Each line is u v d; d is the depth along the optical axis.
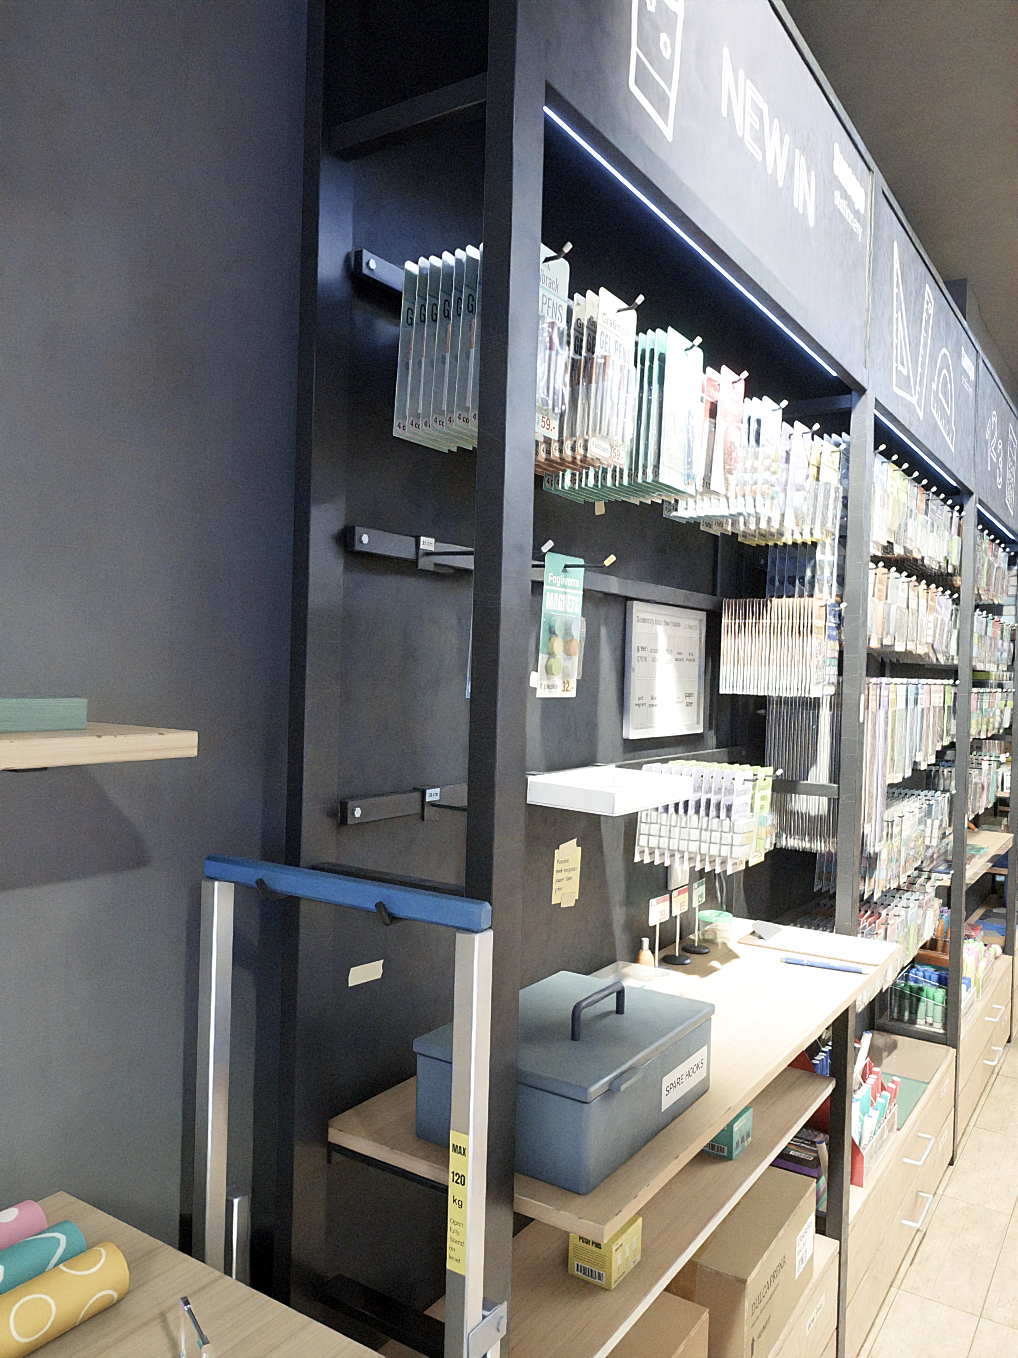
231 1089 1.100
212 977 0.965
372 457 1.098
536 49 0.900
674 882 1.776
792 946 1.784
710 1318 1.499
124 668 0.973
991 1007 3.458
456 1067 0.807
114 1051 0.976
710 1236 1.581
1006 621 3.616
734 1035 1.348
